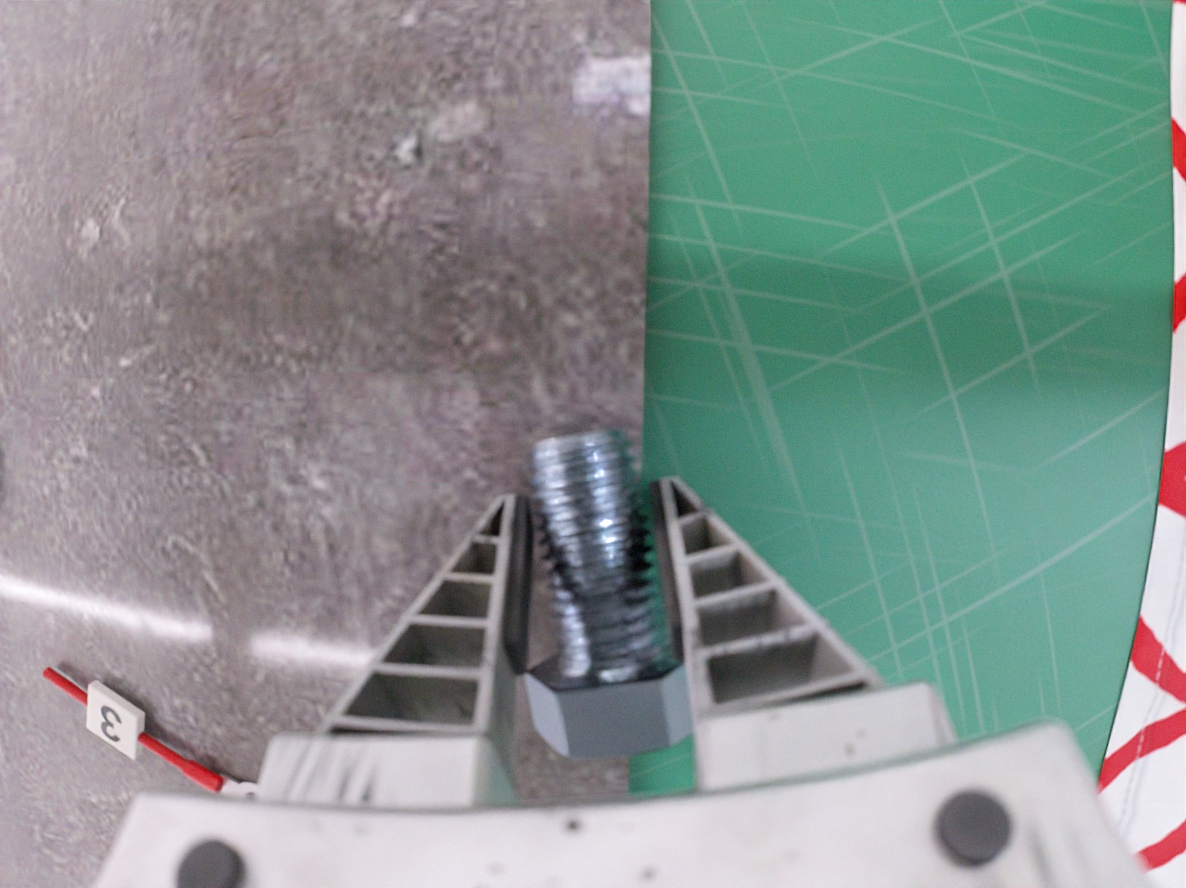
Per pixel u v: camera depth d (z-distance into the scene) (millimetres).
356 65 119
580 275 119
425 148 120
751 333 120
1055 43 107
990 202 113
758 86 115
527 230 120
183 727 140
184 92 123
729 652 81
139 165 126
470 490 125
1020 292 114
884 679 124
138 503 134
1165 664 117
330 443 127
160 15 122
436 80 118
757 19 114
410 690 85
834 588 123
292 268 125
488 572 110
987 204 113
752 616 92
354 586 130
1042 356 115
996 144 112
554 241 119
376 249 123
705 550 109
